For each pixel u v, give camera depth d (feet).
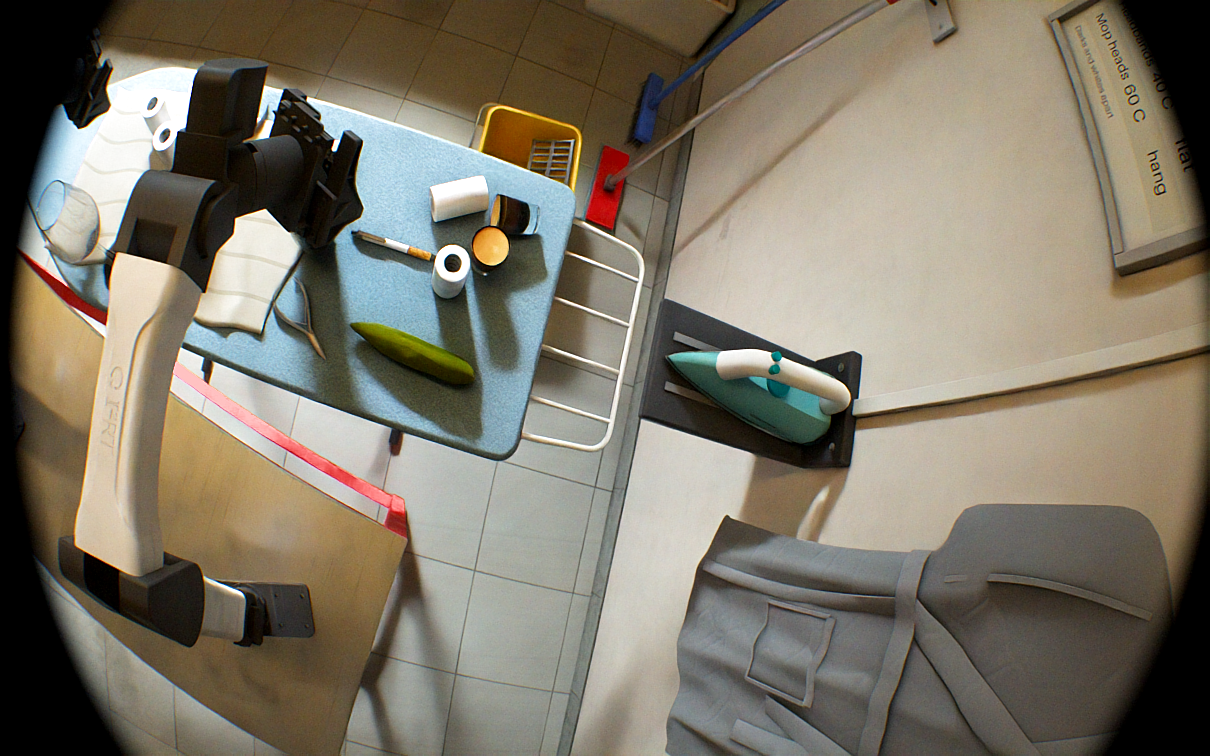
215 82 0.889
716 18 5.919
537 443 5.377
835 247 3.275
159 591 0.771
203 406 4.181
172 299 0.846
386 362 2.257
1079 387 1.516
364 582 2.199
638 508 4.958
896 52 2.967
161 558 0.854
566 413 5.524
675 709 2.916
